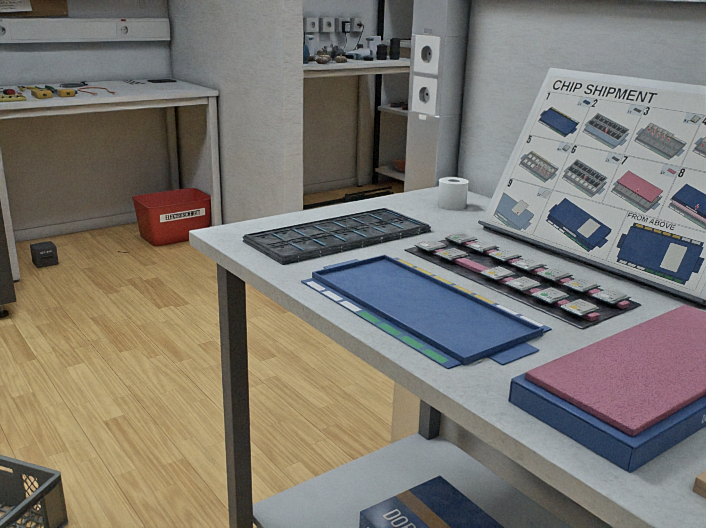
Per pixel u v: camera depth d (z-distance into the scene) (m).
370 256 1.185
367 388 2.415
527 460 0.698
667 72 1.205
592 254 1.158
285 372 2.502
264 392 2.374
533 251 1.229
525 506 1.576
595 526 1.531
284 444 2.103
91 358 2.561
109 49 3.697
